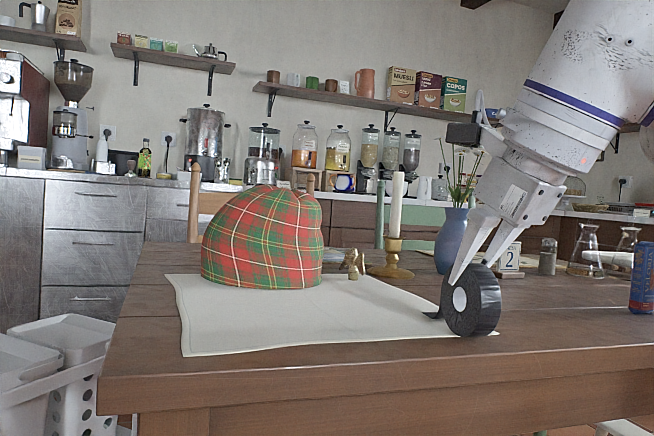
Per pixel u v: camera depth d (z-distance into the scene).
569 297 0.799
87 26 2.519
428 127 3.292
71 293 2.029
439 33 3.269
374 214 2.561
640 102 0.388
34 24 2.311
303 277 0.694
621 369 0.532
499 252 0.529
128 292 0.598
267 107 2.889
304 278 0.695
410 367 0.433
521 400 0.547
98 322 1.463
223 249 0.678
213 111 2.498
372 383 0.421
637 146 3.163
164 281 0.679
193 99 2.735
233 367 0.380
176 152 2.725
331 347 0.448
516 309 0.677
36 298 1.984
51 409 1.275
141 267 0.770
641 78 0.376
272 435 0.443
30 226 1.956
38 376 1.127
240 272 0.670
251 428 0.435
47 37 2.281
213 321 0.500
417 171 3.287
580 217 2.936
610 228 2.712
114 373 0.350
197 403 0.368
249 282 0.669
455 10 3.297
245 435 0.434
